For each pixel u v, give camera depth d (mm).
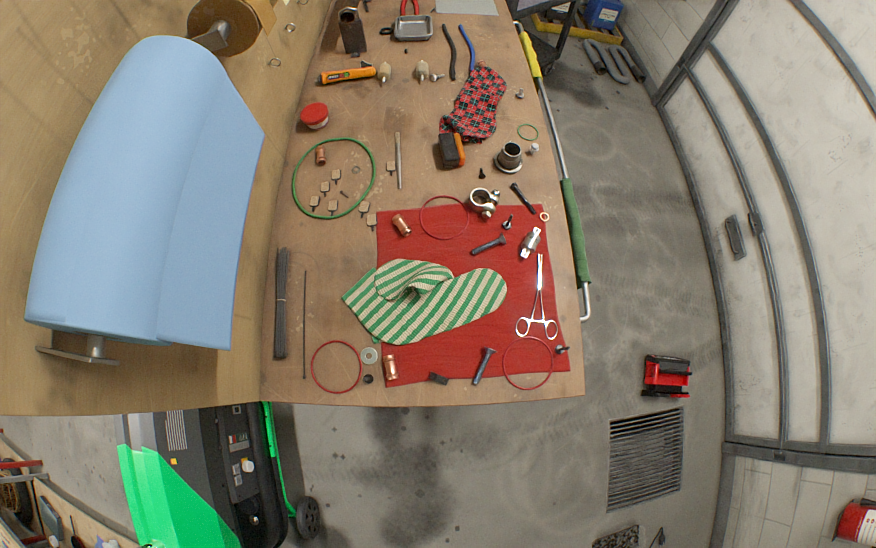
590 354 1445
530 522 1257
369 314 585
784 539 621
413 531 1259
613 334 1465
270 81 560
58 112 138
